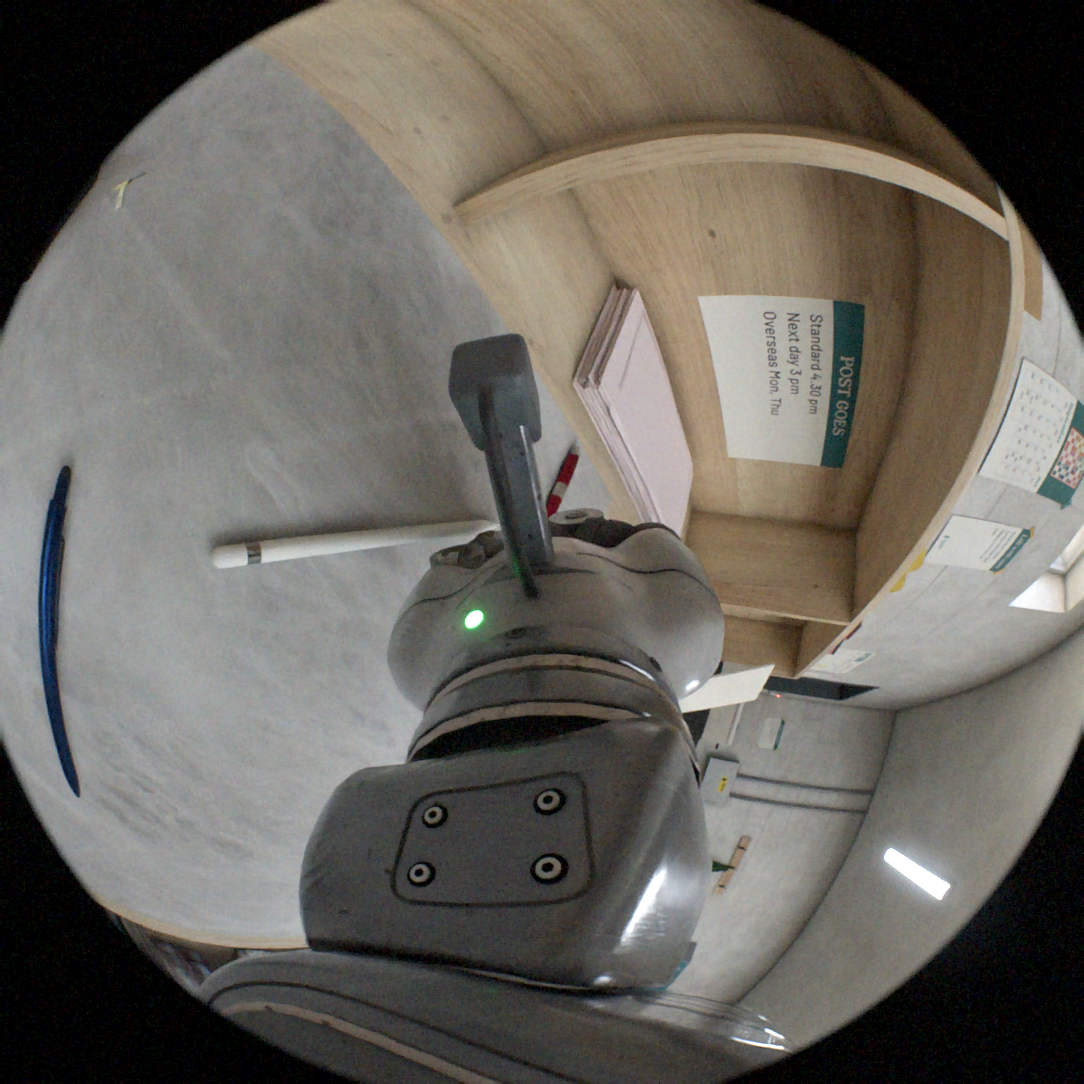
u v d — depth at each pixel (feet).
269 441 0.420
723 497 2.273
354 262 0.455
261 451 0.413
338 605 0.545
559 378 1.000
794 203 0.633
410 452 0.631
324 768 0.514
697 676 0.322
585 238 1.028
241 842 0.338
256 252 0.315
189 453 0.323
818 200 0.570
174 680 0.308
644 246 1.048
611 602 0.293
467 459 0.749
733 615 4.267
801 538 2.098
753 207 0.728
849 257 0.684
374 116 0.339
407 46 0.229
